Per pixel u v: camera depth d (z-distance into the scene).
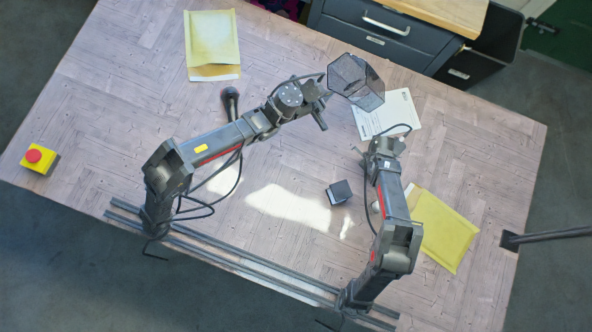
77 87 1.338
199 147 0.894
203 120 1.358
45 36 2.144
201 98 1.376
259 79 1.417
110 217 1.229
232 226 1.283
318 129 1.396
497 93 2.365
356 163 1.381
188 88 1.380
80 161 1.280
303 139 1.381
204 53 1.388
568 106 2.397
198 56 1.389
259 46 1.449
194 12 1.446
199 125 1.352
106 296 1.868
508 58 1.989
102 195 1.262
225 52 1.399
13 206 1.919
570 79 2.445
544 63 2.453
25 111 2.035
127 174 1.286
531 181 1.437
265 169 1.340
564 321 2.077
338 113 1.419
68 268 1.879
